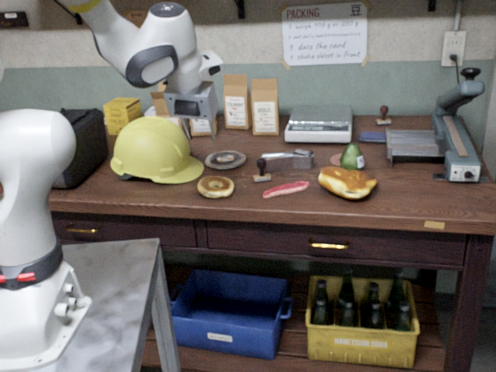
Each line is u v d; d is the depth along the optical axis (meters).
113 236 1.517
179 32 0.990
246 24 1.864
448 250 1.296
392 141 1.557
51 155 0.774
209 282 2.084
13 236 0.824
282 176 1.493
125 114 1.850
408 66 1.805
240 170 1.551
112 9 1.007
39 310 0.841
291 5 1.800
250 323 1.961
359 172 1.386
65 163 0.804
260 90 1.742
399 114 1.889
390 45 1.788
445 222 1.228
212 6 1.862
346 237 1.344
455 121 1.620
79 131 1.503
